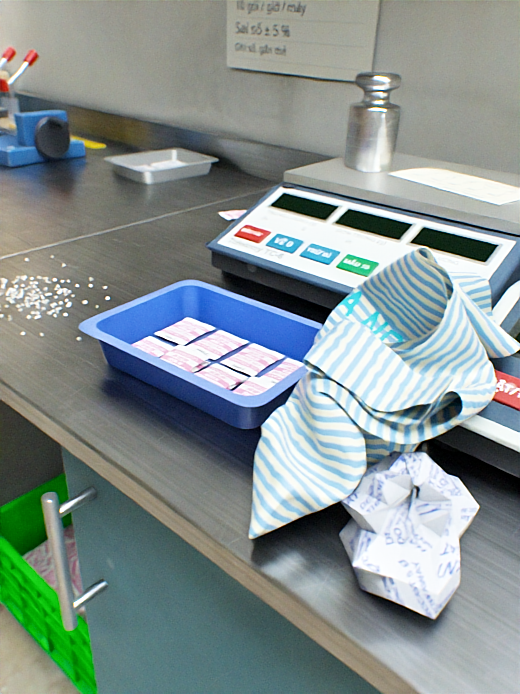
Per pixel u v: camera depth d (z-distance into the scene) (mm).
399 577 301
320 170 725
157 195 985
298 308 630
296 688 400
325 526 364
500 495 394
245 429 445
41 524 1316
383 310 423
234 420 440
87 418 450
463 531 341
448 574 303
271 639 400
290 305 636
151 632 528
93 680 1080
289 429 374
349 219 642
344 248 610
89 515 531
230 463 411
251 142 1096
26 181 1029
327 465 347
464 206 609
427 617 312
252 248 641
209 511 372
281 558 342
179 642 497
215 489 389
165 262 730
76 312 603
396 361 374
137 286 665
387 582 305
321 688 380
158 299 561
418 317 396
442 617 313
